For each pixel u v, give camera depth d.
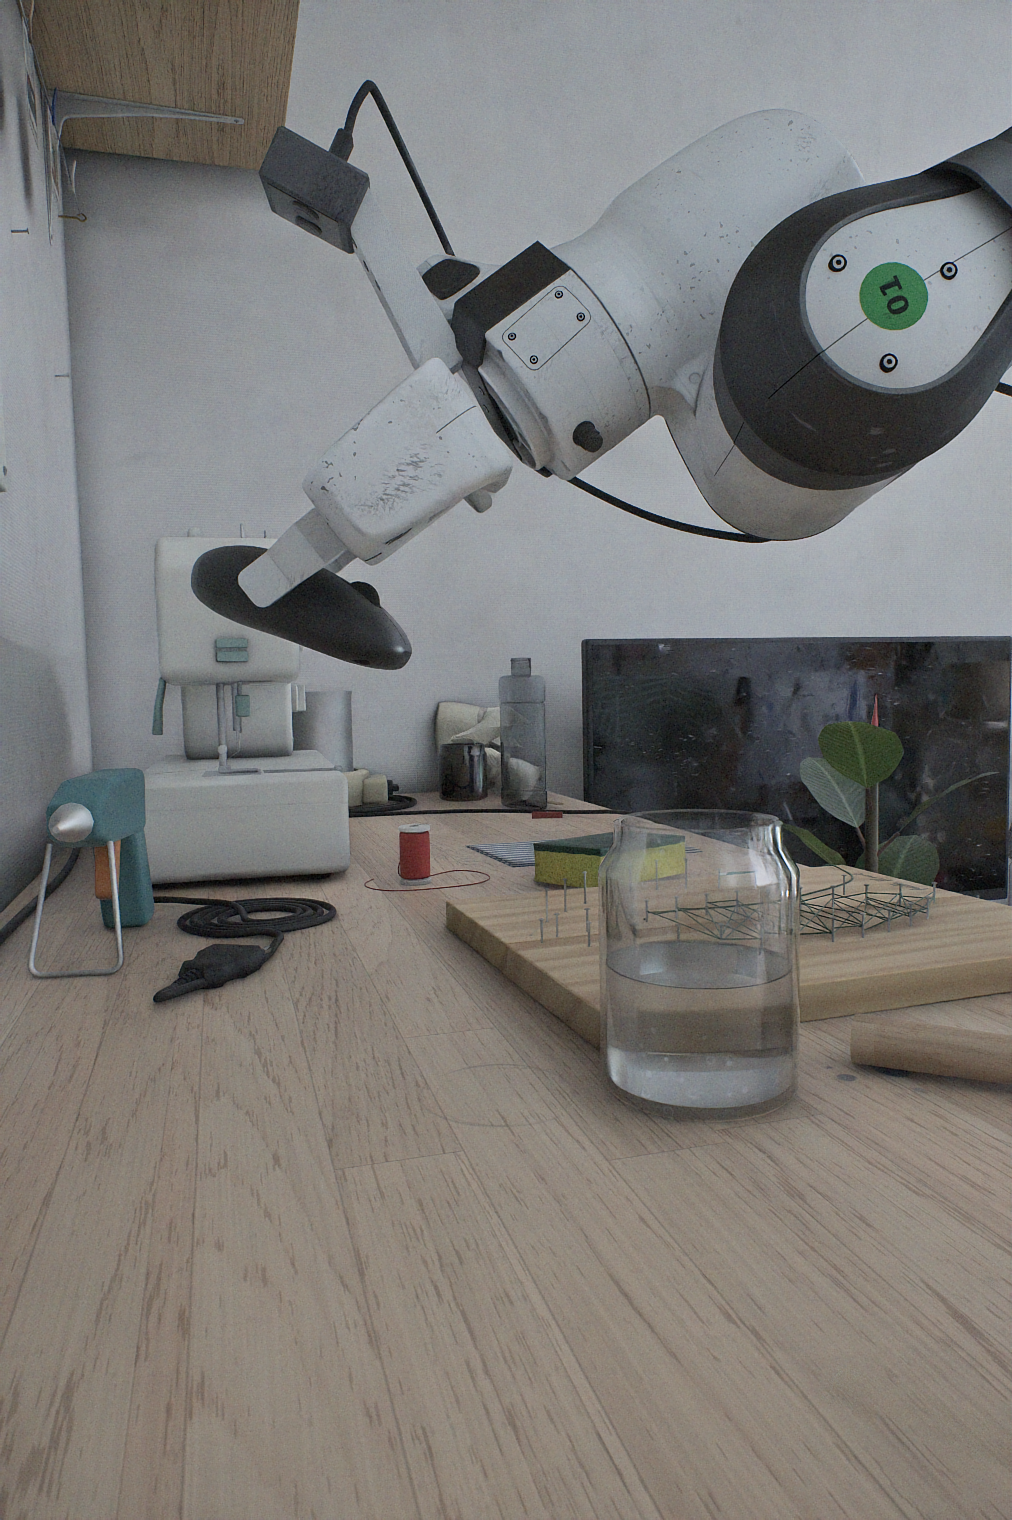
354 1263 0.269
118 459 1.378
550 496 1.548
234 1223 0.291
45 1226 0.291
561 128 1.513
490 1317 0.245
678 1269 0.263
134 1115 0.367
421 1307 0.249
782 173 0.431
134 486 1.386
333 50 1.417
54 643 1.112
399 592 1.495
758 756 1.512
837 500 0.421
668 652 1.460
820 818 1.548
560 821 1.149
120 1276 0.265
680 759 1.477
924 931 0.538
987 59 1.702
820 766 1.137
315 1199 0.303
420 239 1.468
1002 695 1.624
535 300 0.434
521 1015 0.470
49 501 1.121
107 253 1.357
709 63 1.569
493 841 1.009
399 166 1.452
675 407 0.471
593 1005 0.426
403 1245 0.277
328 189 0.432
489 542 1.527
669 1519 0.184
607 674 1.437
